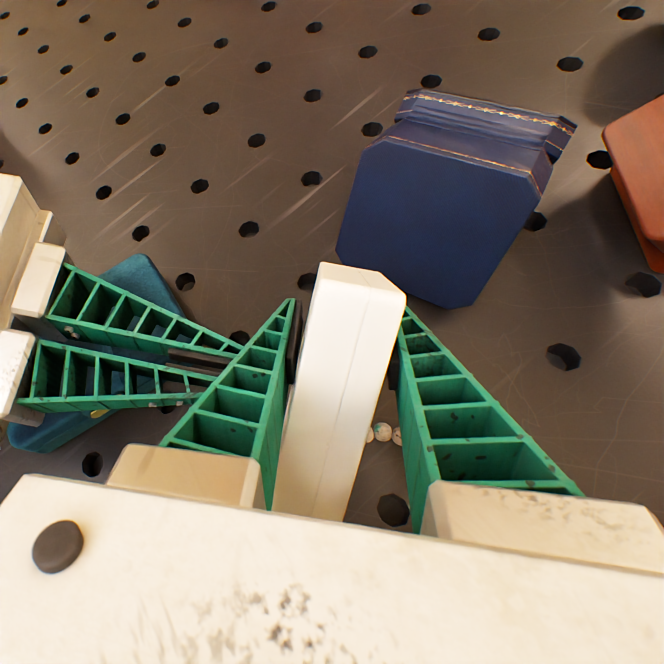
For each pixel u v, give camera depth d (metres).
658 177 0.165
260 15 0.331
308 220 0.242
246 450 0.089
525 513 0.057
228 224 0.256
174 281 0.249
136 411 0.221
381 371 0.099
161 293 0.216
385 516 0.183
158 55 0.345
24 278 0.137
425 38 0.276
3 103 0.376
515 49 0.253
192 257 0.252
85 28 0.392
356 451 0.105
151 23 0.367
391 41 0.283
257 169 0.267
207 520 0.051
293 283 0.228
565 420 0.171
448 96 0.172
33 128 0.349
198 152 0.287
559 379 0.177
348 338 0.100
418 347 0.108
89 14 0.401
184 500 0.055
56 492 0.059
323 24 0.307
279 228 0.245
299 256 0.234
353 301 0.098
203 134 0.293
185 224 0.264
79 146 0.323
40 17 0.423
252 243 0.245
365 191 0.181
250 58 0.313
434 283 0.185
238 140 0.282
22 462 0.226
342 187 0.245
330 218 0.238
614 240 0.194
